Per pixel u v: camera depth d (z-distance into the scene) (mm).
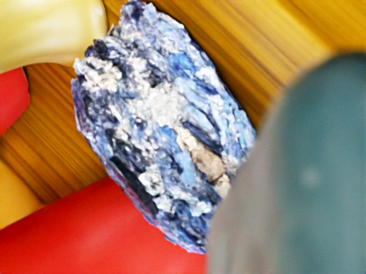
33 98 403
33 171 479
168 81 248
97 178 406
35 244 321
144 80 247
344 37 222
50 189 476
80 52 310
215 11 244
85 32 298
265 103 254
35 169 472
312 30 221
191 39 263
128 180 252
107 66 250
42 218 338
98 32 299
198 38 260
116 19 293
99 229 330
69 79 357
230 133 250
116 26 274
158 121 248
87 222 332
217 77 255
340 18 225
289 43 227
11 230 335
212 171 251
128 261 325
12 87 381
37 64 373
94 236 326
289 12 222
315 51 221
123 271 322
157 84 248
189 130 249
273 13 225
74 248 321
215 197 253
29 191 498
